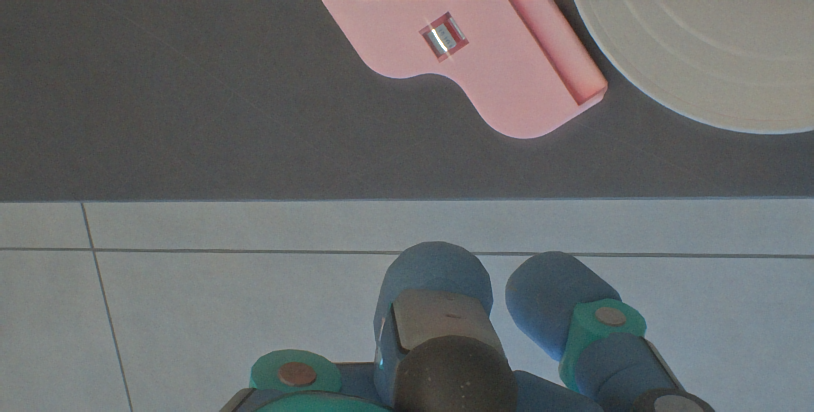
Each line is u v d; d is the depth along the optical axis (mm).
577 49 401
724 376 1331
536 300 262
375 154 445
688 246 1294
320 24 434
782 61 306
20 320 1605
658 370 242
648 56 297
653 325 1336
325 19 433
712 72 300
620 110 412
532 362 1397
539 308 261
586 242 1327
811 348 1291
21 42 475
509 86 403
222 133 461
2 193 502
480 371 172
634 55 295
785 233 1257
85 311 1567
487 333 186
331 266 1434
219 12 445
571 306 257
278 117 452
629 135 414
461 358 173
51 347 1605
